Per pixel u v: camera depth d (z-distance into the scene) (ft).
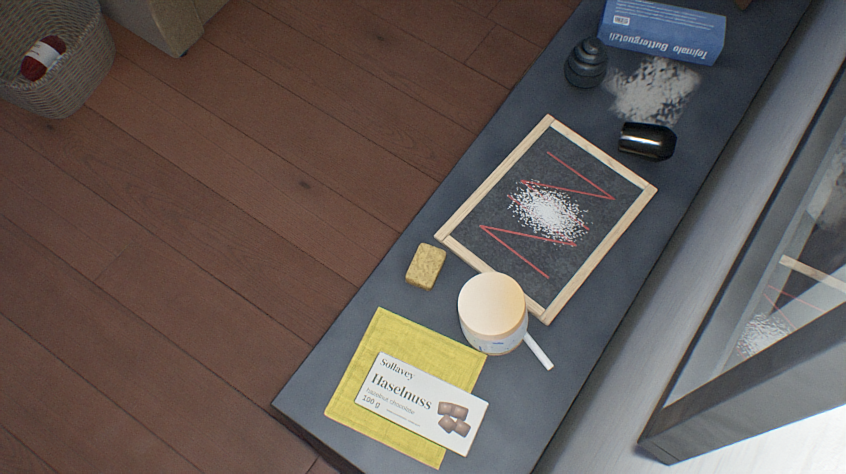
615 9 3.678
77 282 6.054
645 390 1.918
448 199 3.382
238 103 6.843
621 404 2.182
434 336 3.095
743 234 1.921
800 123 2.145
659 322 2.488
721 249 2.135
